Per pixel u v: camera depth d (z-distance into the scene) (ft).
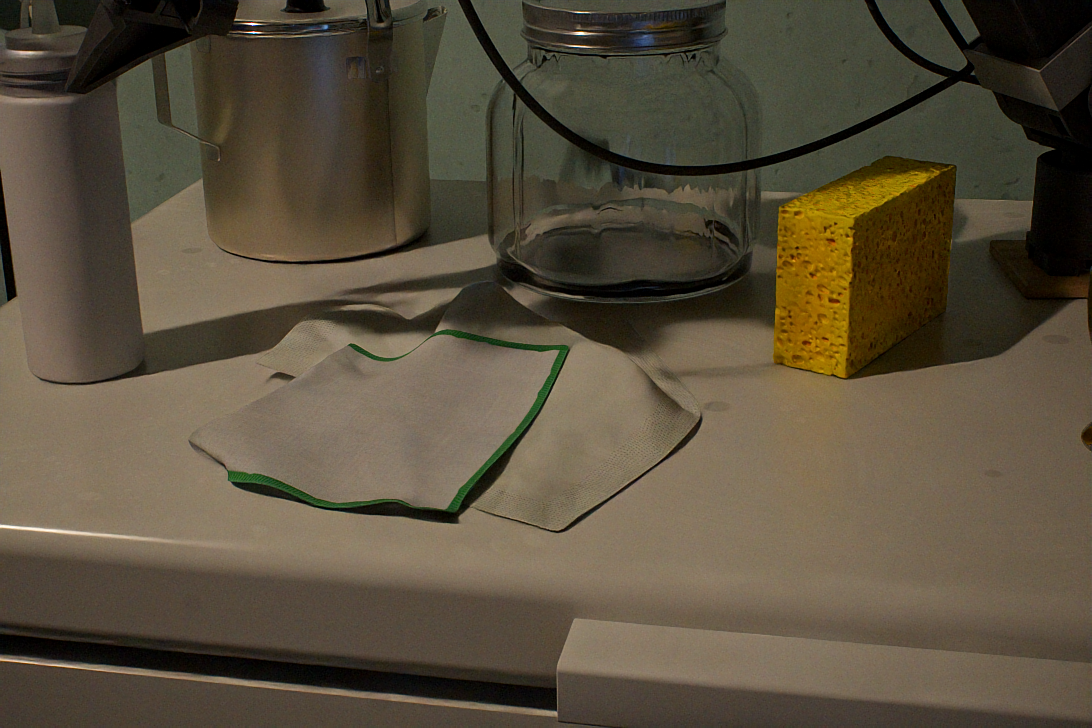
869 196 2.547
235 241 3.159
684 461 2.251
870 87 3.823
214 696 2.145
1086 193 2.843
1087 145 2.768
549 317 2.822
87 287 2.505
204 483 2.209
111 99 2.470
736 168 2.685
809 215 2.474
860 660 1.875
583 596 1.968
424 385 2.421
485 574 1.992
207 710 2.156
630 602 1.957
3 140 2.438
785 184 3.946
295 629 2.065
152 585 2.085
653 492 2.161
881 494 2.143
